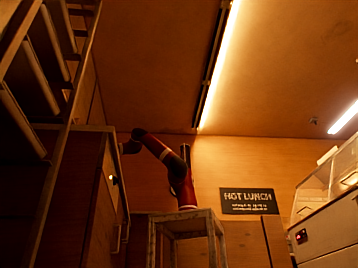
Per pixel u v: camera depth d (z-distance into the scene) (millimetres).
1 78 507
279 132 5212
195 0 3003
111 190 1228
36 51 863
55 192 916
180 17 3169
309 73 3949
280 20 3228
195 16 3163
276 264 2219
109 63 3718
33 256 674
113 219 1341
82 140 1047
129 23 3220
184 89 4174
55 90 1650
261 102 4466
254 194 4566
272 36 3412
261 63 3774
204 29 3308
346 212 1667
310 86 4175
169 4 3035
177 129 5059
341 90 4265
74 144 1033
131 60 3683
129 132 5098
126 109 4545
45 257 798
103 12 3098
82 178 955
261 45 3522
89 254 830
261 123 4955
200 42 3464
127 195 4368
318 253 1928
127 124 4897
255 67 3833
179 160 1778
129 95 4261
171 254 1896
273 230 2383
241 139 5244
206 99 4376
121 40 3415
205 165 4829
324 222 1874
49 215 870
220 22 3177
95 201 914
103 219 1056
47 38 824
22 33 580
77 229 853
